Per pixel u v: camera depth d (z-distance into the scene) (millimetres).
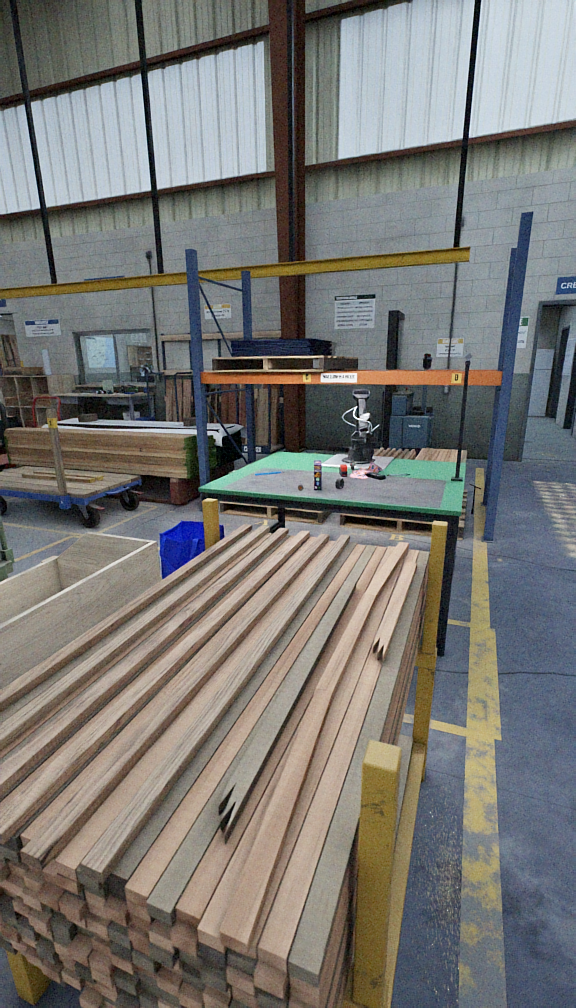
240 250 7369
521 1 5561
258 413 7920
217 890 552
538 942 1159
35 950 693
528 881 1293
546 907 1233
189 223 7534
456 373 3519
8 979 1099
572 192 5753
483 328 6494
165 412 8683
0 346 16373
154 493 5283
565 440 8615
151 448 4712
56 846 592
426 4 5876
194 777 704
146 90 5912
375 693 883
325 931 512
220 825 617
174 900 542
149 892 551
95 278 8413
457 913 1220
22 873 644
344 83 6406
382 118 6378
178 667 960
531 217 3085
